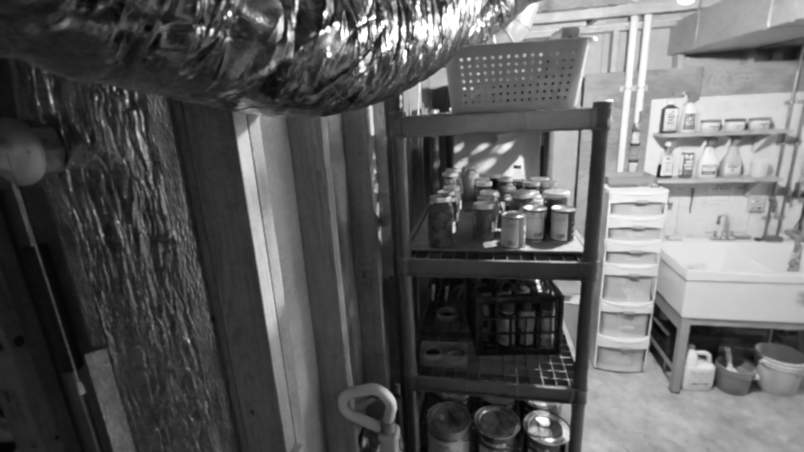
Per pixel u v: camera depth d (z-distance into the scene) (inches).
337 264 42.79
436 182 81.72
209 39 15.54
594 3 84.35
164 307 30.35
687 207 113.28
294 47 18.07
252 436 32.23
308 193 40.62
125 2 13.26
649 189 98.28
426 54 26.53
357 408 45.51
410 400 56.64
